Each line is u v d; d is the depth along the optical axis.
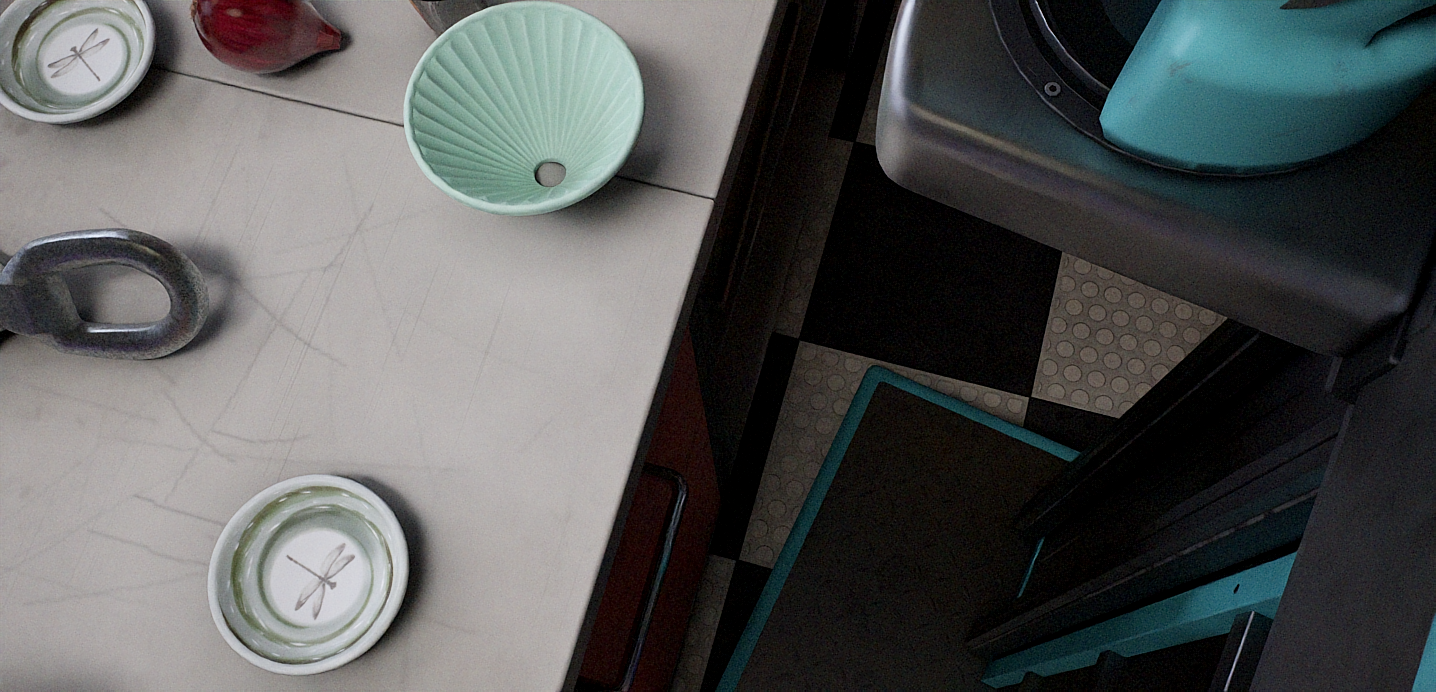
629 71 0.602
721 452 1.284
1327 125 0.331
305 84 0.701
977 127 0.372
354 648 0.575
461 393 0.637
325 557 0.605
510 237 0.664
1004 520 1.375
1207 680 0.825
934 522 1.378
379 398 0.639
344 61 0.705
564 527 0.612
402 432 0.632
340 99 0.697
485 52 0.625
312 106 0.697
